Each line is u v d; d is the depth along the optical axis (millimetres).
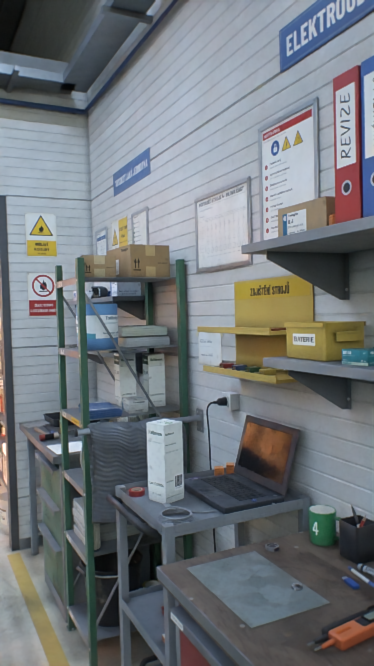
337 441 1692
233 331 1882
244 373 1867
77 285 2365
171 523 1604
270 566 1471
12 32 6184
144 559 3012
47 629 2776
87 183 3887
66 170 3822
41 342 3772
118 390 2765
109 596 2460
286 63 1840
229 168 2197
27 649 2614
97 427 2276
